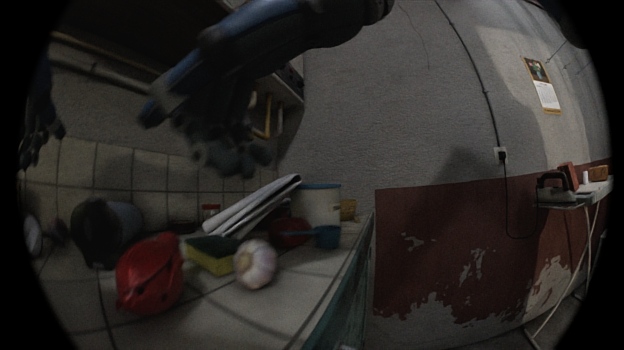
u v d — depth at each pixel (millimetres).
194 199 465
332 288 162
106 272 88
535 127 396
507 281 399
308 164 878
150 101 99
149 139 339
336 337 128
